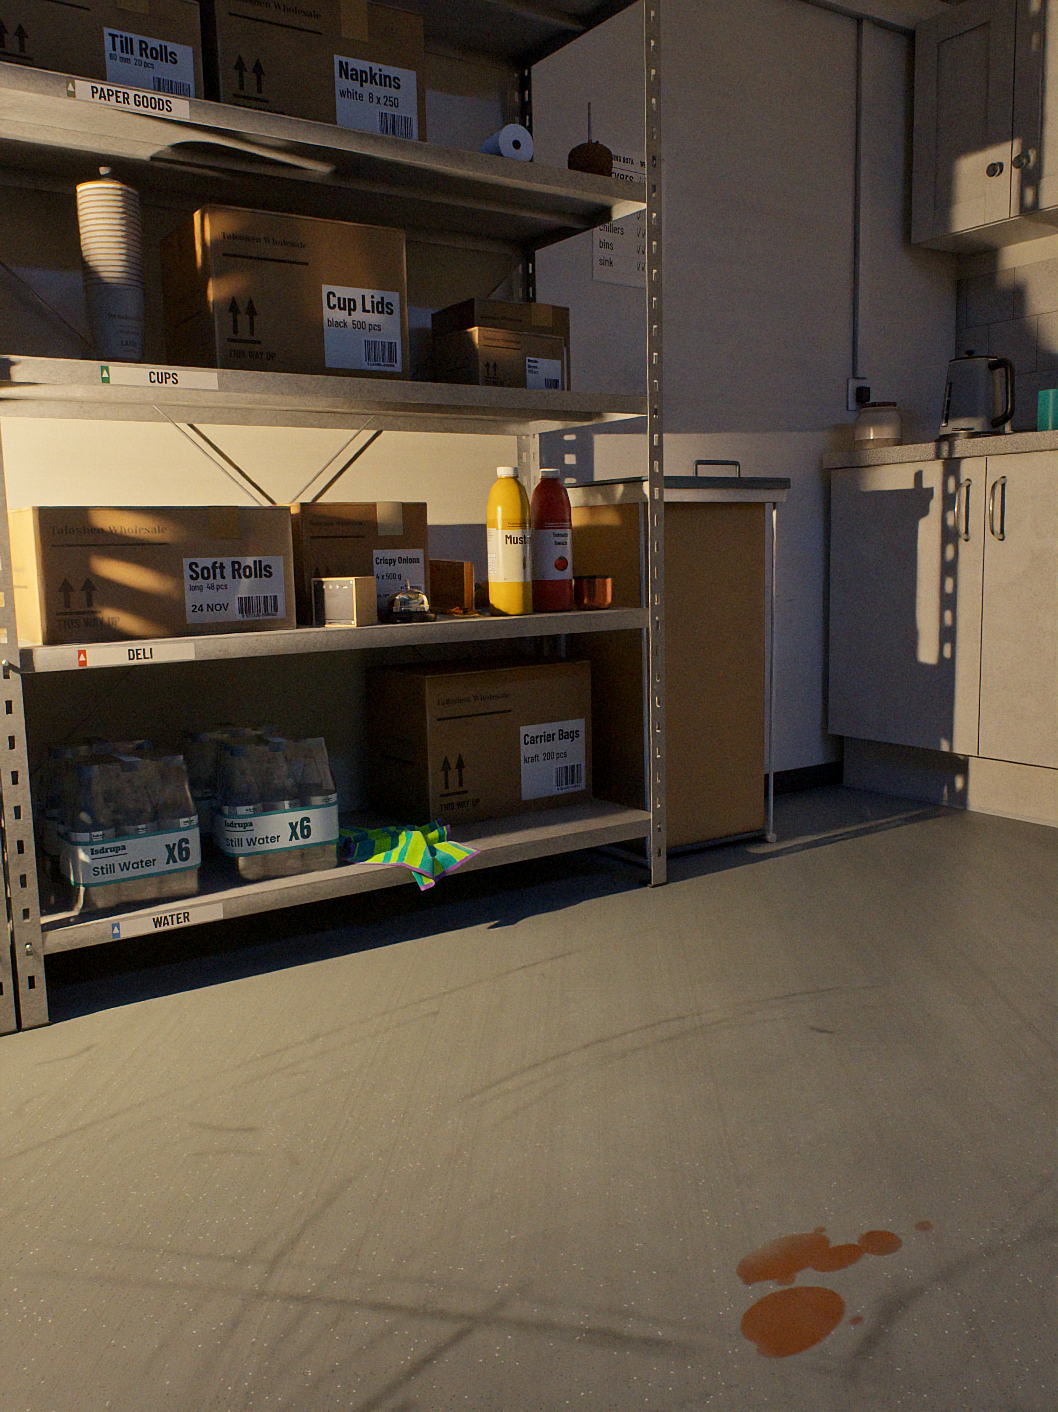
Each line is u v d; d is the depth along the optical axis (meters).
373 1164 1.322
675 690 2.502
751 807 2.658
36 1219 1.228
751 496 2.518
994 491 2.708
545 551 2.251
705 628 2.531
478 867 2.129
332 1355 1.010
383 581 2.118
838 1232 1.172
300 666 2.401
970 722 2.863
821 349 3.127
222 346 1.860
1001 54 2.948
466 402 2.021
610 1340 1.021
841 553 3.144
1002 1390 0.950
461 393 2.014
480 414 2.280
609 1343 1.017
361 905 2.287
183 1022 1.736
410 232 2.412
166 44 1.770
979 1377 0.965
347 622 1.979
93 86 1.645
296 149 1.941
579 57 2.624
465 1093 1.489
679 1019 1.705
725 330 2.937
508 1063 1.572
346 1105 1.464
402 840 2.107
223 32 1.836
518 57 2.506
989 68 2.978
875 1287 1.084
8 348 2.045
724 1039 1.632
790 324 3.057
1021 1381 0.960
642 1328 1.035
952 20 3.051
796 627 3.179
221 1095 1.499
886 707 3.069
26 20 1.657
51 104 1.724
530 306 2.337
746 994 1.793
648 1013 1.729
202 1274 1.128
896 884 2.343
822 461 3.171
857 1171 1.284
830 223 3.100
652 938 2.057
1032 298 3.211
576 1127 1.395
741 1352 1.002
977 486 2.787
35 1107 1.478
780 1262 1.123
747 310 2.970
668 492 2.392
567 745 2.451
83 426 2.125
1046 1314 1.041
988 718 2.821
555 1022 1.704
